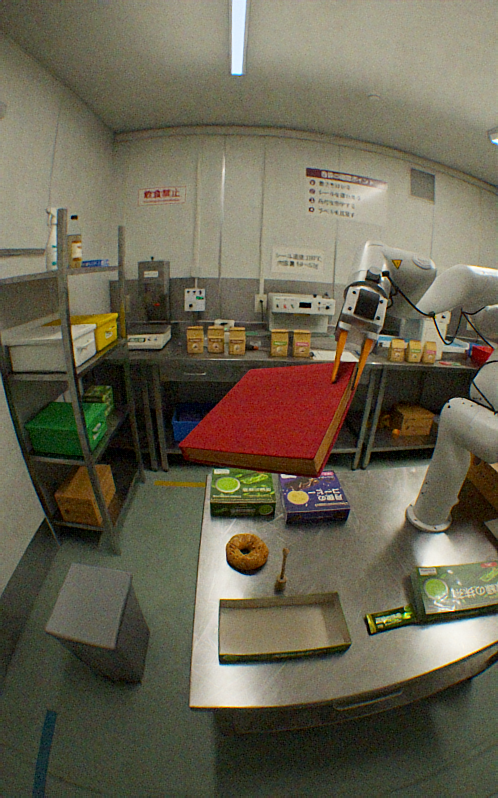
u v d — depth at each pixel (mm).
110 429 1503
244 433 381
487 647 321
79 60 768
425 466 877
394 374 2709
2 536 915
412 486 789
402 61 811
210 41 826
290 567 557
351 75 1052
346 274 2363
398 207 2160
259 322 2464
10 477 1041
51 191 1229
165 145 1891
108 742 509
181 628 1082
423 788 278
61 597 741
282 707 295
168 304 2300
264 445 346
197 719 687
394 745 520
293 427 358
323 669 350
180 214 2119
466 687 672
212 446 378
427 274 462
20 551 1016
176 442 2174
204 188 2055
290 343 2149
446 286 551
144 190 2017
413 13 446
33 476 1228
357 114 1504
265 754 557
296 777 453
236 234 2207
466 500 712
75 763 365
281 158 1994
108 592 806
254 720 598
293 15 624
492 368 560
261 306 2401
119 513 1499
